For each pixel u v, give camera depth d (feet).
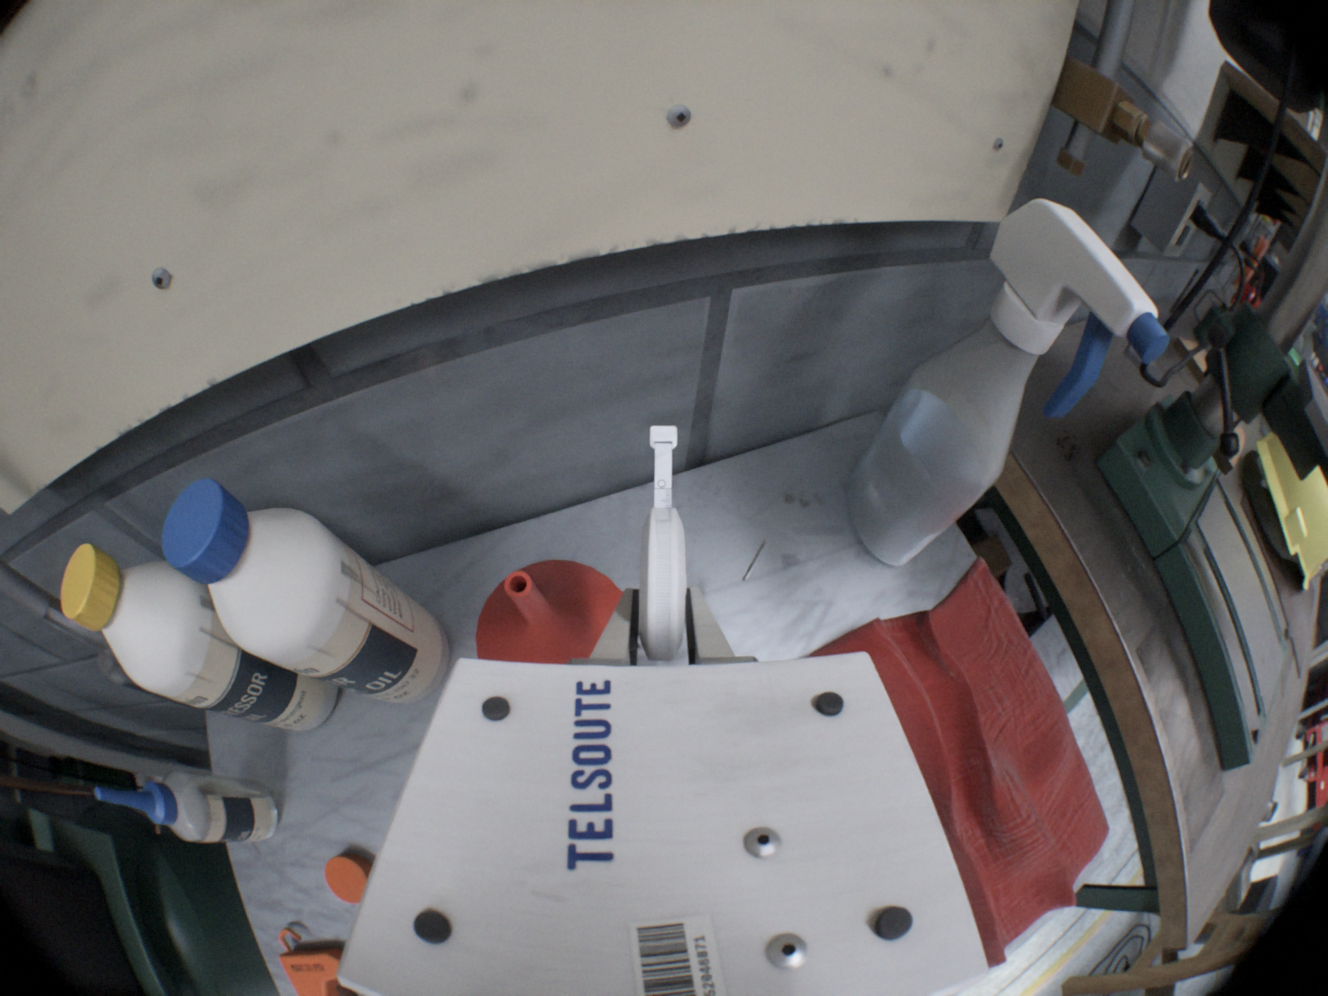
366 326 0.579
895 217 0.605
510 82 0.328
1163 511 0.744
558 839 0.213
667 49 0.342
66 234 0.186
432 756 0.261
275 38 0.200
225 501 0.391
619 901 0.178
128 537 0.630
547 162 0.409
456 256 0.458
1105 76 0.318
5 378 0.204
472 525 1.085
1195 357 1.246
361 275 0.427
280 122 0.264
